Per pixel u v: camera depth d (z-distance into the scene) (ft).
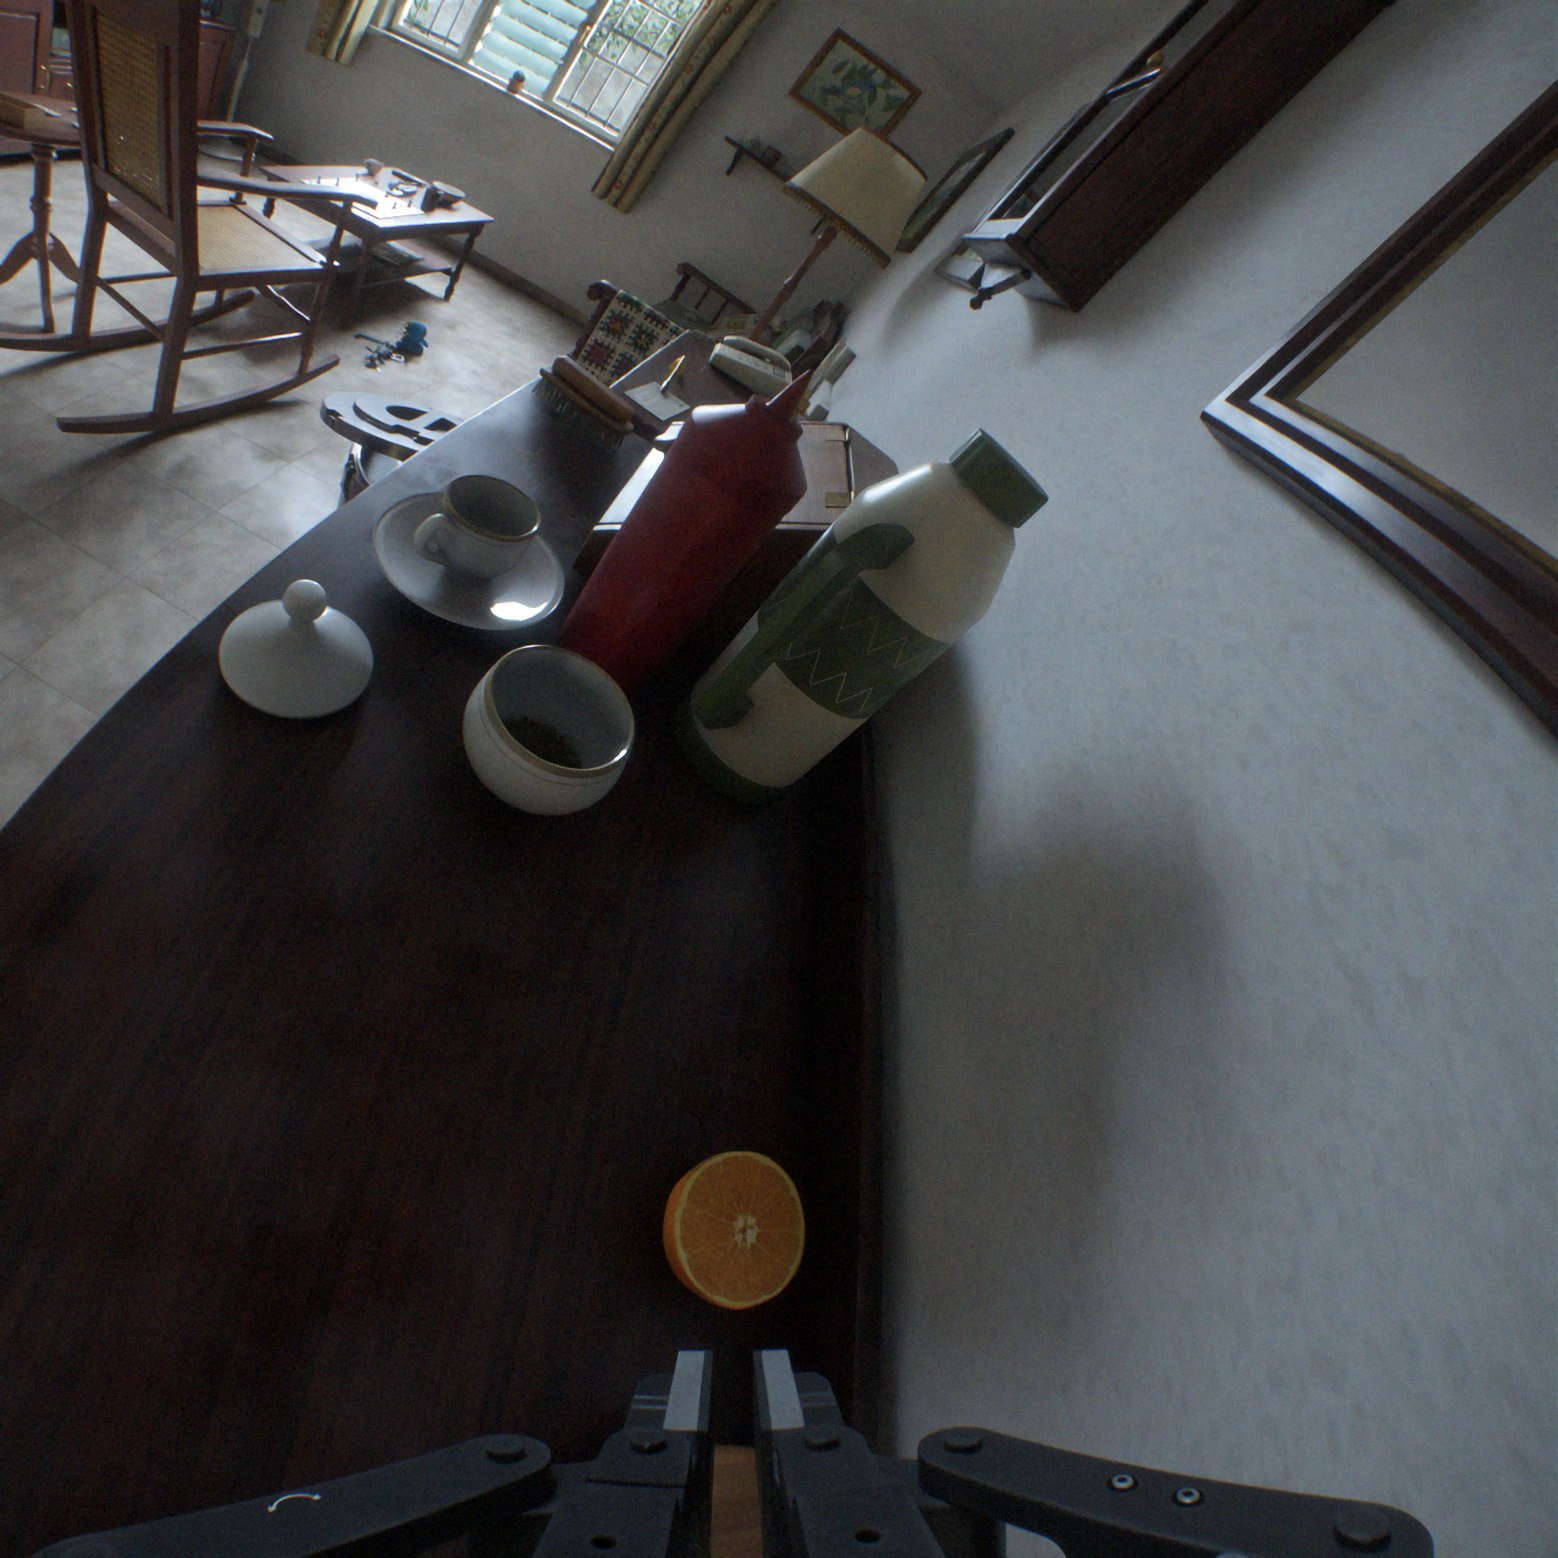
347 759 0.945
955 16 5.256
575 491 1.794
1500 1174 0.326
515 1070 0.845
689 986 1.111
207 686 0.840
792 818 1.545
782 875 1.415
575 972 0.997
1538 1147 0.309
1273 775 0.751
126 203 2.684
